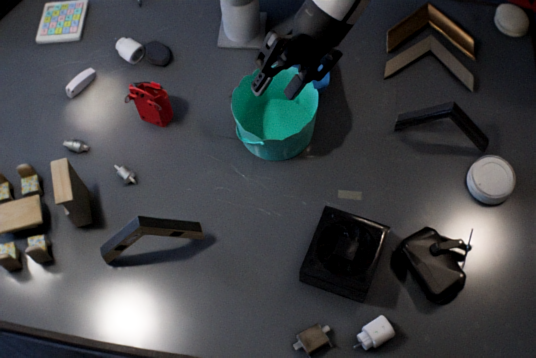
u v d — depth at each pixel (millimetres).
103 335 1302
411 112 1431
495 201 1386
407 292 1326
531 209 1395
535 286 1318
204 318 1316
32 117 1537
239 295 1335
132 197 1436
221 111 1524
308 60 931
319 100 1529
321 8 851
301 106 1518
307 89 1446
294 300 1327
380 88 1540
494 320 1291
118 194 1440
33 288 1348
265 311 1319
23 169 1387
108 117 1528
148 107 1436
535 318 1287
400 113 1509
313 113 1464
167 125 1512
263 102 1528
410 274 1343
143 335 1302
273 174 1451
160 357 1281
